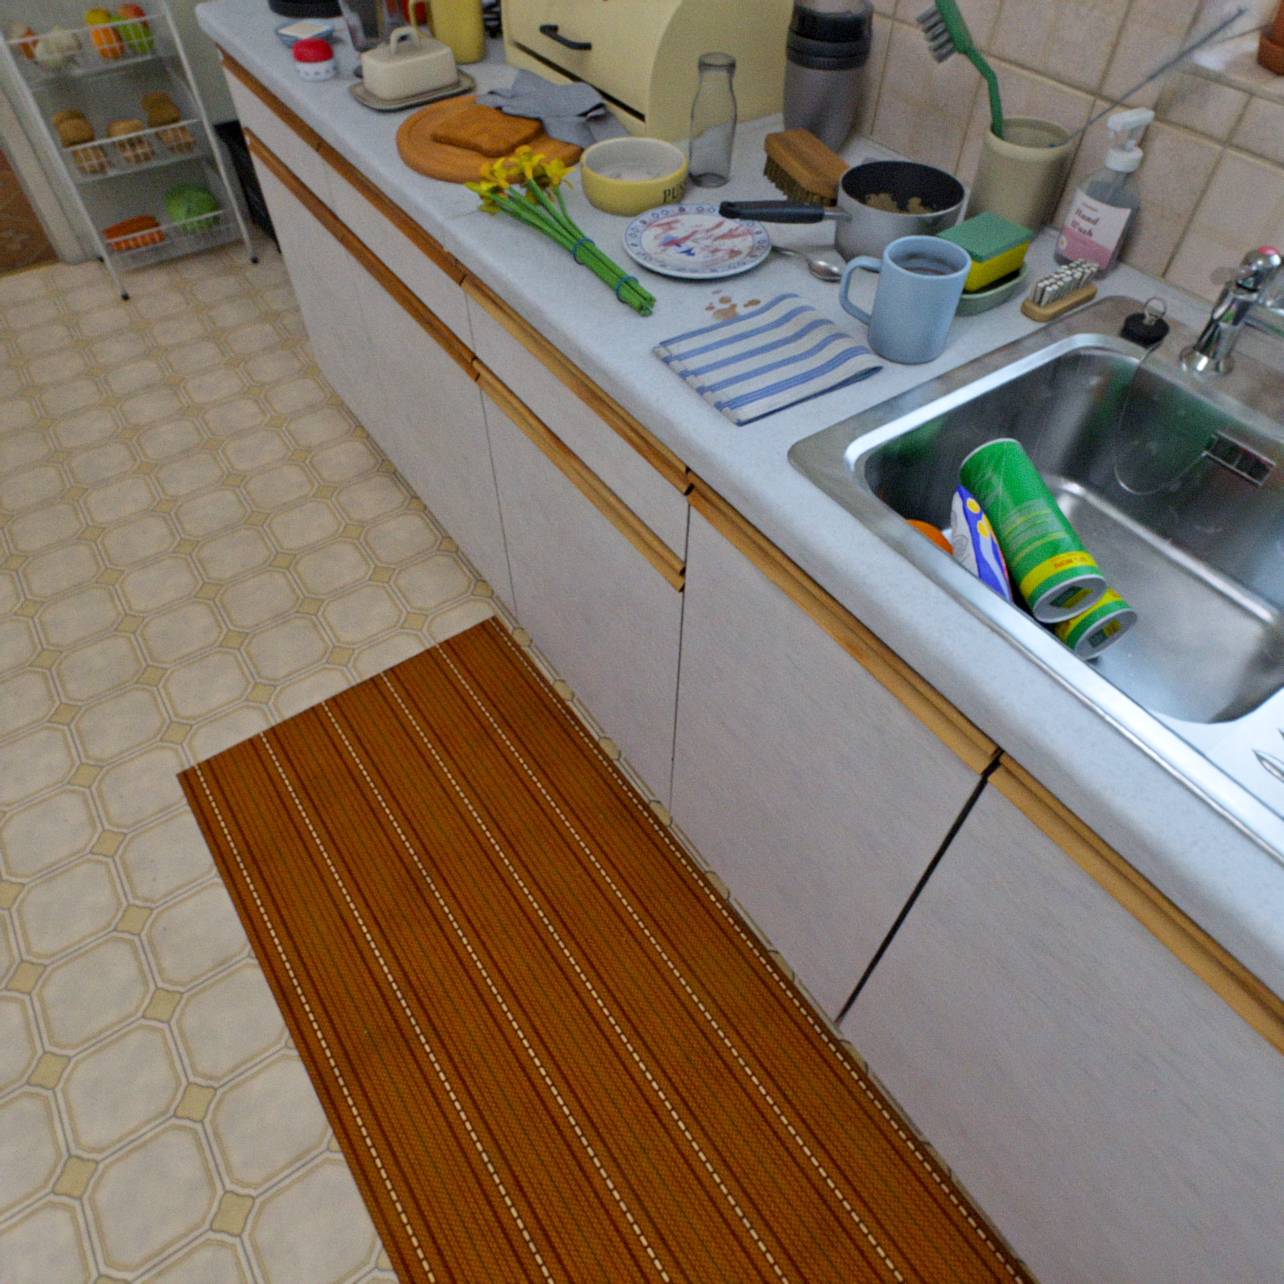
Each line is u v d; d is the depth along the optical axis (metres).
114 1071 1.312
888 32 1.147
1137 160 0.912
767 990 1.386
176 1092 1.294
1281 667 0.855
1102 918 0.662
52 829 1.561
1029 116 1.042
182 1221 1.194
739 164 1.188
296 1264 1.164
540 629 1.583
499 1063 1.317
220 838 1.546
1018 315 0.952
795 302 0.932
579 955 1.419
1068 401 0.956
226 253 2.858
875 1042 1.137
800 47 1.094
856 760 0.861
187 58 2.380
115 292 2.704
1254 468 0.857
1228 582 0.914
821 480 0.773
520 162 1.047
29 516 2.070
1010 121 1.011
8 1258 1.167
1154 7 0.888
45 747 1.669
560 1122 1.267
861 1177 1.226
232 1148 1.249
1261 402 0.850
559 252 1.034
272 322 2.601
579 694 1.559
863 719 0.817
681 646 1.092
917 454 0.862
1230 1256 0.715
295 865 1.515
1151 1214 0.783
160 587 1.929
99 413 2.321
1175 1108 0.690
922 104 1.152
